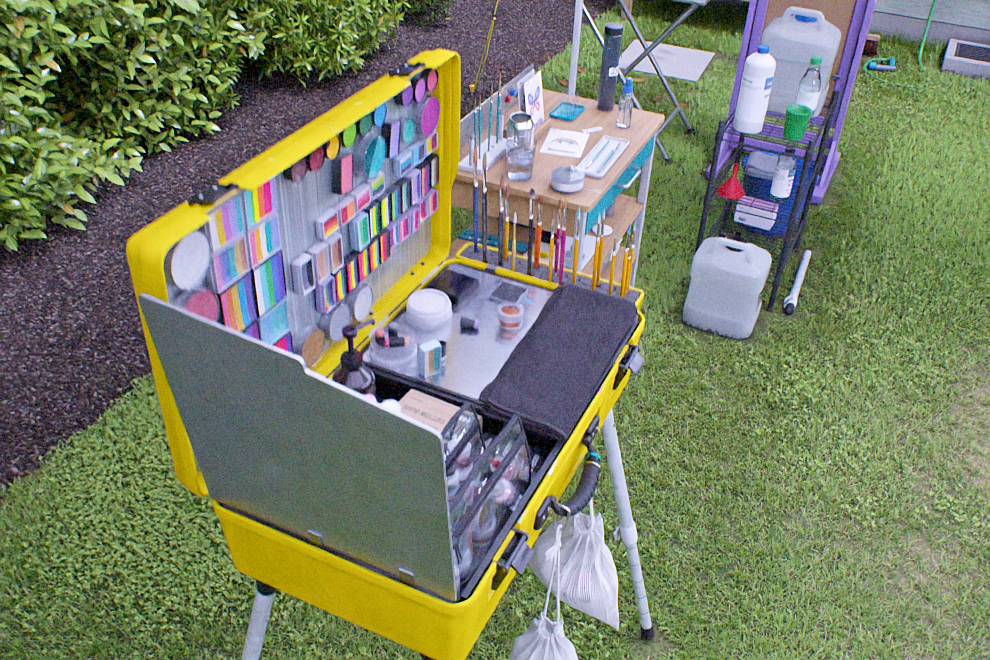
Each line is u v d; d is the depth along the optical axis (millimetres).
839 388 2881
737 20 5602
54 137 3325
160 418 2673
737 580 2285
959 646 2155
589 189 2292
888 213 3740
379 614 1266
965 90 4851
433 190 1738
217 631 2109
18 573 2212
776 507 2484
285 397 1046
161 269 1063
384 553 1176
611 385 1583
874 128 4433
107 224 3513
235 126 4228
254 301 1307
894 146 4301
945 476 2596
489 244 2577
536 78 2468
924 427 2758
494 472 1257
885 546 2377
